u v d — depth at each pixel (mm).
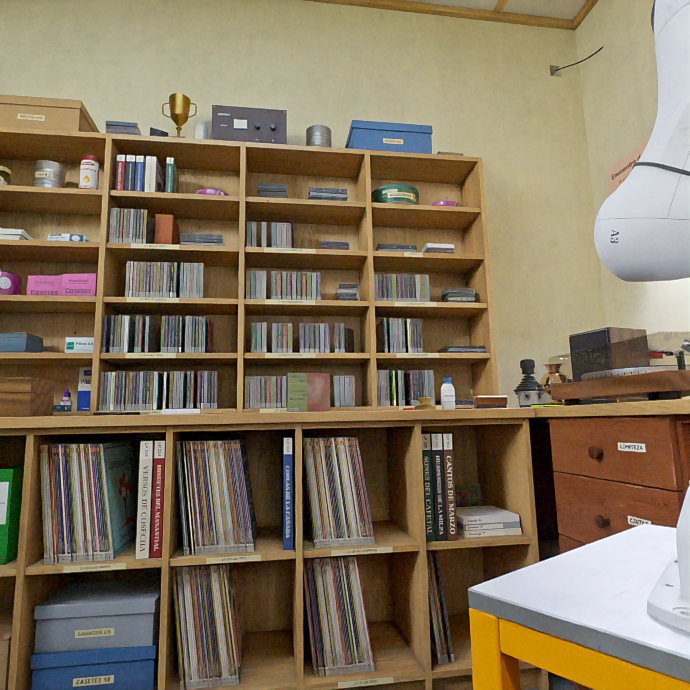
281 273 1710
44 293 1622
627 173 1925
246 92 1963
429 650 1370
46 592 1377
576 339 1755
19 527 1364
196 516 1371
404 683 1375
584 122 2189
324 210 1788
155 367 1737
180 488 1374
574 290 2048
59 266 1741
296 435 1407
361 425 1440
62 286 1611
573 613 361
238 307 1630
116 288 1715
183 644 1315
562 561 492
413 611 1477
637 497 1119
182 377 1583
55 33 1881
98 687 1270
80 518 1321
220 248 1660
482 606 408
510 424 1601
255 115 1784
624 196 480
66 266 1744
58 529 1312
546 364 1852
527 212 2072
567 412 1353
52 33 1879
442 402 1598
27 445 1297
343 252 1725
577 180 2135
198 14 1985
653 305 1794
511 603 388
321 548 1397
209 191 1712
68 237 1614
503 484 1648
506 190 2073
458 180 2001
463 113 2101
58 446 1341
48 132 1625
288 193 1915
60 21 1892
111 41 1911
